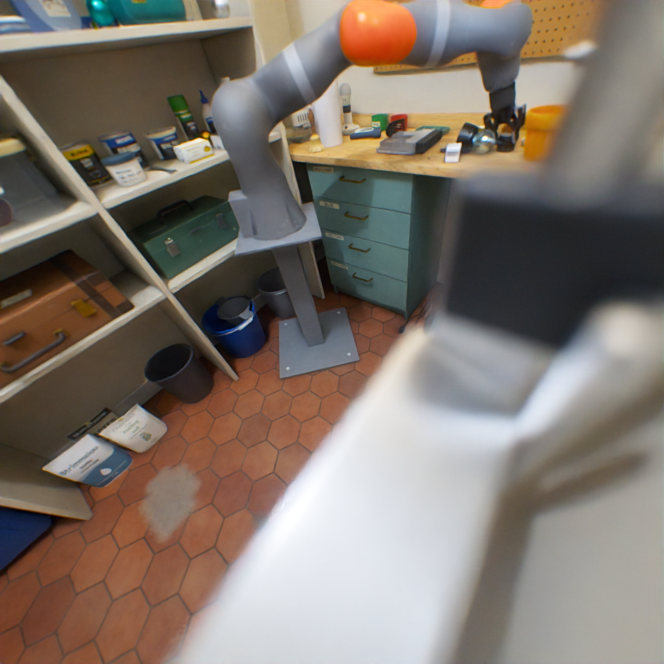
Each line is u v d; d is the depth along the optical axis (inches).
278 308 69.08
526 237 3.74
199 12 39.08
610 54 2.41
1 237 27.87
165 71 42.49
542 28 36.15
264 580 3.76
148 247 39.35
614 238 3.19
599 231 3.23
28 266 38.37
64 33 25.55
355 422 5.13
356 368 58.54
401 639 3.65
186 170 37.73
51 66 33.83
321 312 71.31
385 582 3.95
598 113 2.66
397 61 29.01
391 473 4.69
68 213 30.57
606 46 2.41
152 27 30.03
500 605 7.75
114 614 36.32
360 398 53.59
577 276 3.68
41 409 45.39
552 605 5.44
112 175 34.02
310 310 55.66
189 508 43.87
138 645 34.07
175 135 41.01
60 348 34.32
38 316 31.66
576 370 3.70
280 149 49.48
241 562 38.44
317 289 73.96
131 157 33.82
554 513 7.04
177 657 33.04
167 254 41.74
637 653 3.38
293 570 3.89
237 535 40.67
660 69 2.33
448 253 4.64
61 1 29.30
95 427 48.11
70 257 38.59
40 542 43.16
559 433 4.59
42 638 35.62
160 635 34.45
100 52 36.57
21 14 26.66
